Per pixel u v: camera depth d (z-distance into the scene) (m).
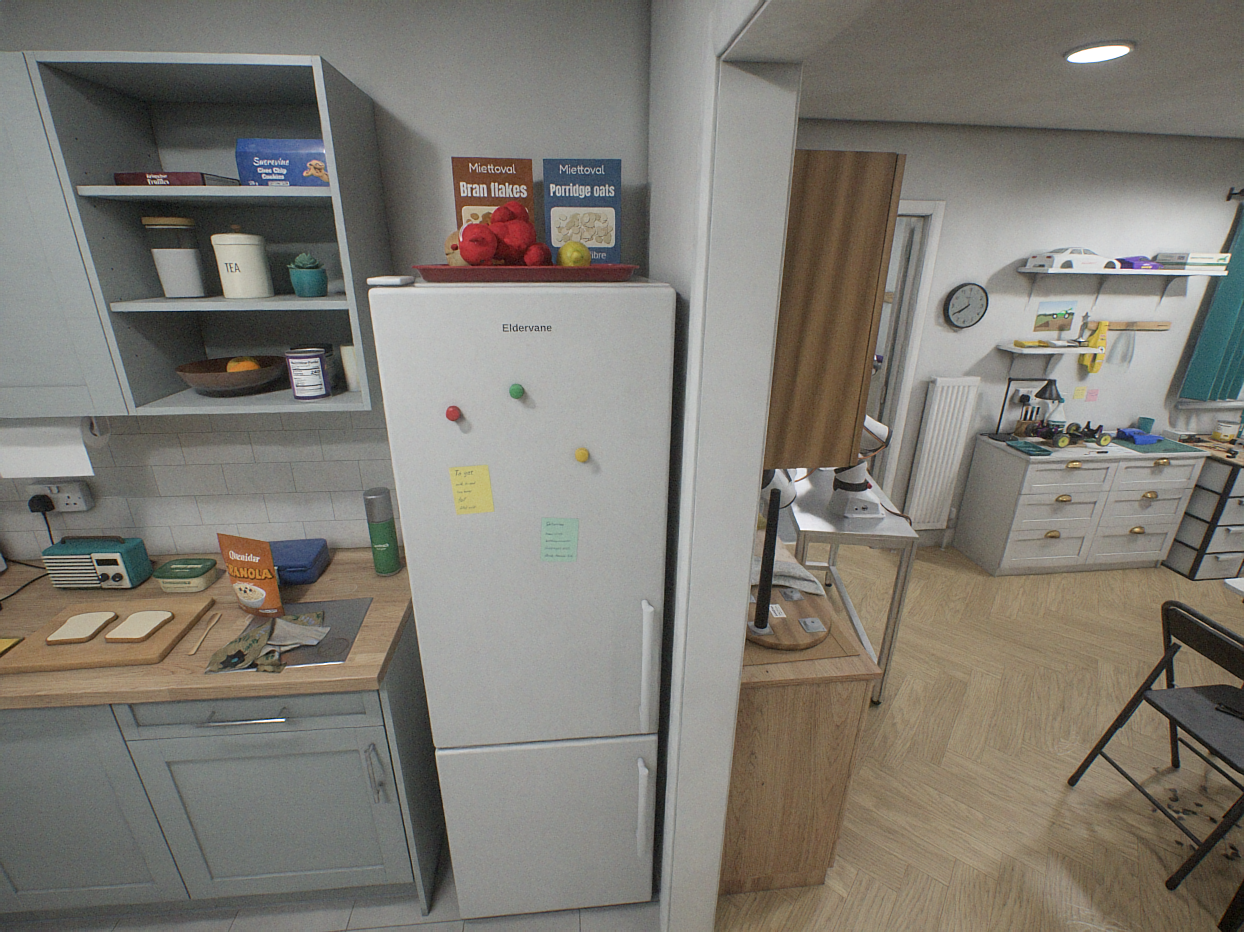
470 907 1.544
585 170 1.353
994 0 1.453
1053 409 3.452
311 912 1.610
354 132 1.259
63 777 1.326
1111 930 1.567
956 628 2.880
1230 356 3.259
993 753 2.147
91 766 1.322
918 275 3.091
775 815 1.563
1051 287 3.177
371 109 1.379
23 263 1.160
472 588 1.191
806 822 1.586
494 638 1.241
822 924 1.591
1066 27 1.611
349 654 1.320
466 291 0.985
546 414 1.074
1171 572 3.396
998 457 3.285
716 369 0.970
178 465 1.652
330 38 1.338
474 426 1.069
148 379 1.320
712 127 0.844
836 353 1.105
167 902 1.580
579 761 1.392
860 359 1.115
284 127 1.377
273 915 1.600
